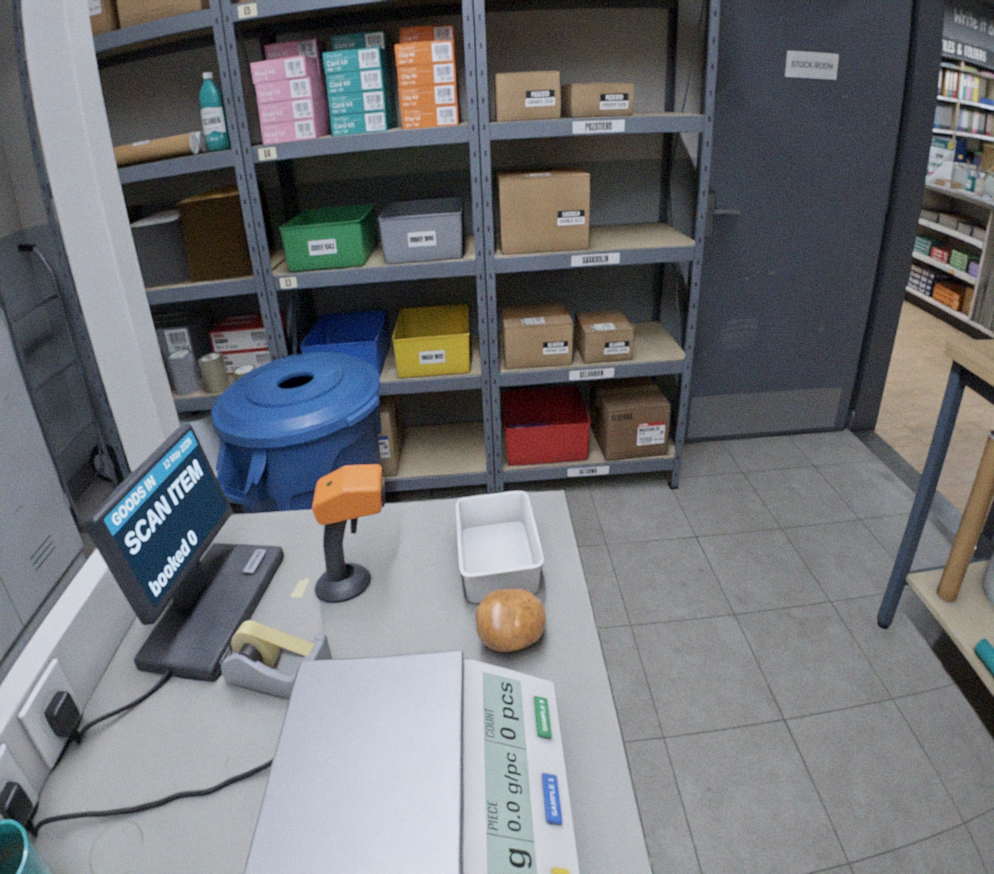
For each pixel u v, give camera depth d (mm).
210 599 819
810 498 2451
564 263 2138
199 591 828
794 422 2870
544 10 2189
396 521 993
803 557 2147
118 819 562
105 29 1740
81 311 2114
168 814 571
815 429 2894
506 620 711
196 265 2130
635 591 2066
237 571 869
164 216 2168
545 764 567
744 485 2566
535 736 590
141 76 2191
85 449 2864
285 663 718
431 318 2611
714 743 1552
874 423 2881
